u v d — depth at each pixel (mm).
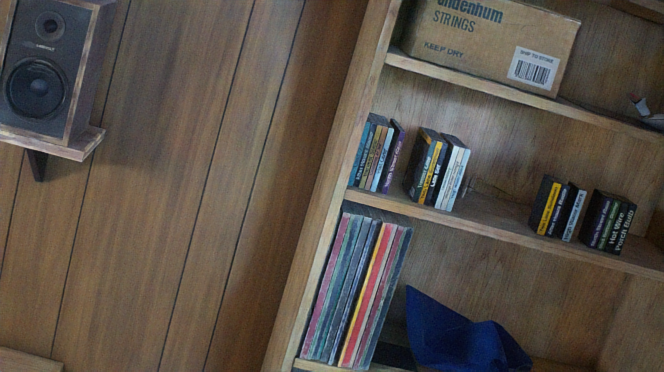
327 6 1891
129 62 1896
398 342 1958
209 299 2036
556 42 1651
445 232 2019
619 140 1990
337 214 1659
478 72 1661
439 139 1705
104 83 1903
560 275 2061
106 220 1977
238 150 1956
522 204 2004
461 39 1646
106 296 2021
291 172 1975
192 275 2020
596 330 2102
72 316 2028
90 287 2014
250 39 1899
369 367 1782
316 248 1681
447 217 1676
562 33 1648
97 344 2048
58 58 1660
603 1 1810
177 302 2034
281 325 1909
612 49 1938
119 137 1934
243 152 1958
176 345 2060
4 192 1948
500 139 1973
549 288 2068
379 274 1710
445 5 1632
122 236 1989
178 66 1904
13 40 1646
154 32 1883
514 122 1966
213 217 1990
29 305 2016
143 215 1980
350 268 1703
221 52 1902
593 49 1935
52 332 2035
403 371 1809
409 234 1700
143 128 1932
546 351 2108
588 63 1942
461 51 1651
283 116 1944
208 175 1967
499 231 1689
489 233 1689
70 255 1994
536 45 1651
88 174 1952
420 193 1702
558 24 1644
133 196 1968
